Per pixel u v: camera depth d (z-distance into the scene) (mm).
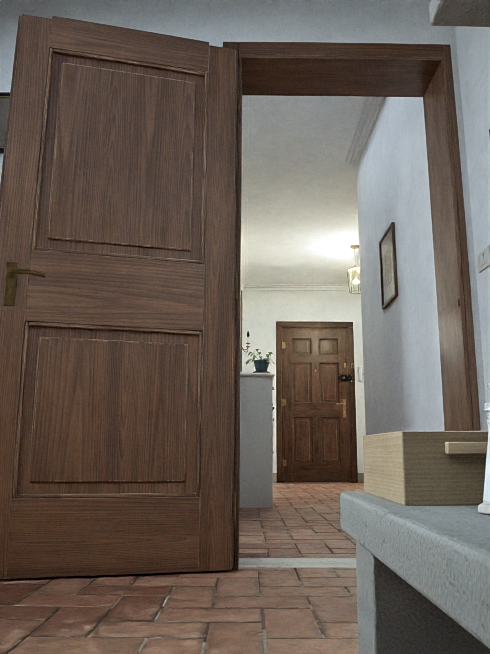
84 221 2237
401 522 571
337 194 5614
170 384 2202
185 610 1606
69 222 2222
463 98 2566
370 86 2809
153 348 2211
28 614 1543
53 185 2233
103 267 2214
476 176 2424
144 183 2329
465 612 398
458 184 2491
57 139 2272
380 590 788
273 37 2651
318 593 1806
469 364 2336
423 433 707
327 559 2377
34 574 1952
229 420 2224
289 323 8601
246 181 5320
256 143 4685
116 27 2422
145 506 2087
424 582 492
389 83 2784
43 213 2211
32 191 2200
